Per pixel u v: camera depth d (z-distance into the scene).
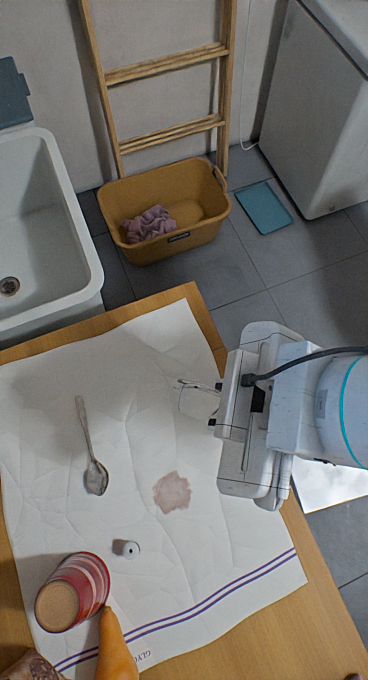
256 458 0.408
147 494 0.720
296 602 0.658
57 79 1.545
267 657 0.627
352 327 1.831
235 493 0.416
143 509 0.710
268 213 2.072
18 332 0.979
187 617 0.647
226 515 0.708
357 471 0.923
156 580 0.667
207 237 1.917
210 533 0.696
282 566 0.677
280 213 2.073
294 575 0.672
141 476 0.732
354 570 1.450
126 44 1.532
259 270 1.941
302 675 0.618
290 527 0.702
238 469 0.424
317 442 0.331
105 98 1.544
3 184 1.229
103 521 0.702
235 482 0.421
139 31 1.508
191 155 2.202
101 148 1.920
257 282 1.915
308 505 0.894
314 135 1.693
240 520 0.705
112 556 0.680
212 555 0.683
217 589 0.663
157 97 1.795
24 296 1.243
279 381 0.355
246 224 2.046
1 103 1.147
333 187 1.818
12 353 0.822
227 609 0.652
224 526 0.701
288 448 0.322
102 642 0.601
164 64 1.565
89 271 1.025
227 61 1.631
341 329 1.826
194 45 1.645
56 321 1.010
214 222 1.794
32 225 1.348
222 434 0.381
